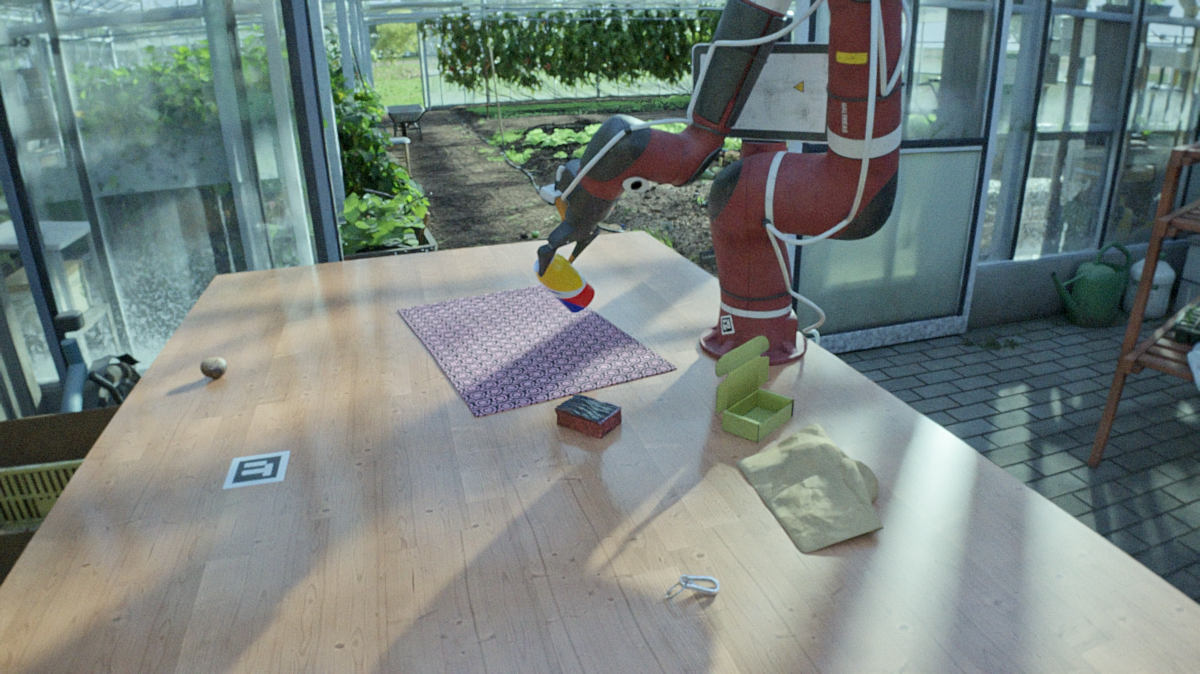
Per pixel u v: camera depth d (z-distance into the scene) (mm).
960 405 2642
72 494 938
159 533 859
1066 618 678
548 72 19174
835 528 822
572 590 762
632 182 1129
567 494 933
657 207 5564
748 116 1212
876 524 821
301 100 2162
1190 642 628
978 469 946
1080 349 3081
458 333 1479
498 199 6713
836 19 888
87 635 689
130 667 651
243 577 784
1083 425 2449
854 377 1233
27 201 2025
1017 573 748
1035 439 2383
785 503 880
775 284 1277
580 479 965
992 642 659
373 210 3337
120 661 658
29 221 2045
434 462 1015
